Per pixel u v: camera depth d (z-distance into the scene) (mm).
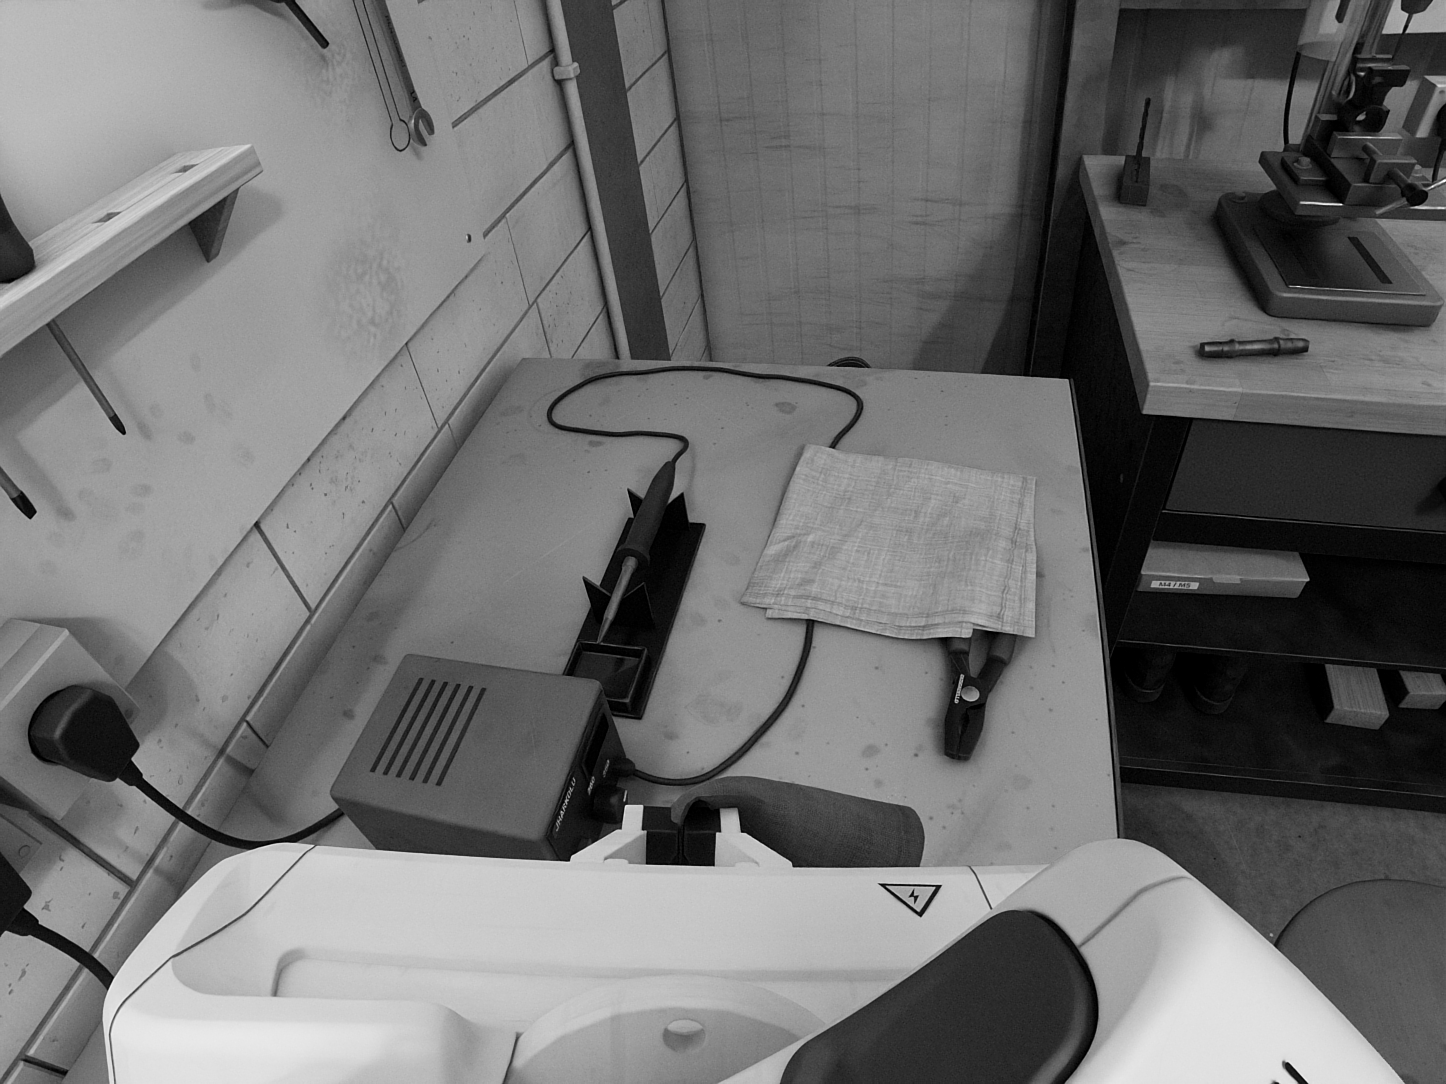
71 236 399
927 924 162
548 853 459
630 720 604
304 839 557
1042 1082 57
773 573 685
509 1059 121
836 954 152
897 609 644
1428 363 801
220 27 506
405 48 698
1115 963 62
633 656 637
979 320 1682
